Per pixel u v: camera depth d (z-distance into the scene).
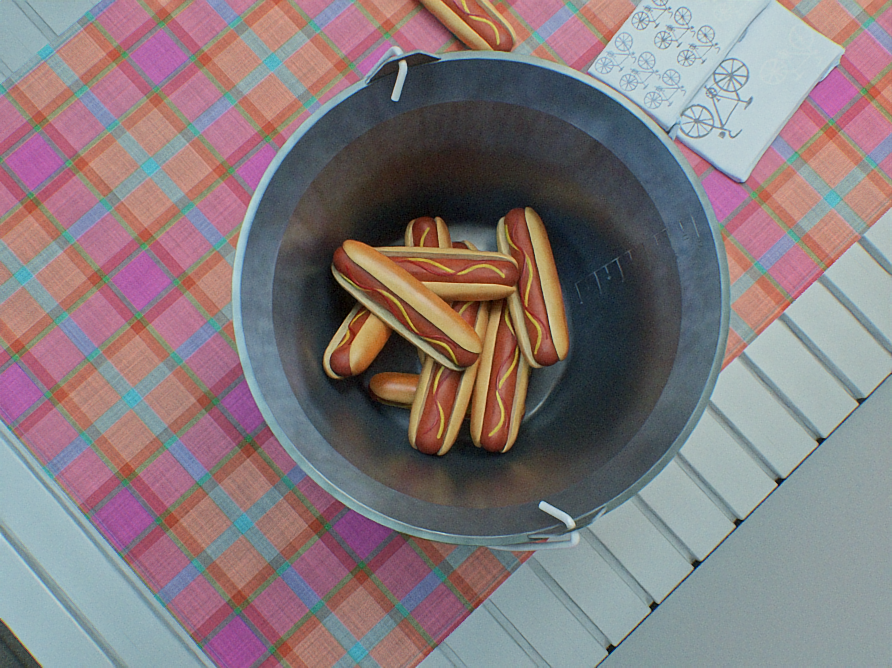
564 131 0.504
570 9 0.713
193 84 0.697
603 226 0.562
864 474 0.580
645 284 0.532
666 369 0.485
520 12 0.712
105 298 0.675
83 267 0.677
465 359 0.567
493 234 0.684
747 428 0.680
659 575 0.665
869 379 0.687
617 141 0.482
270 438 0.667
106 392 0.667
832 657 0.440
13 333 0.670
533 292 0.591
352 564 0.658
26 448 0.661
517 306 0.601
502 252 0.614
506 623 0.669
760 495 0.674
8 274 0.675
